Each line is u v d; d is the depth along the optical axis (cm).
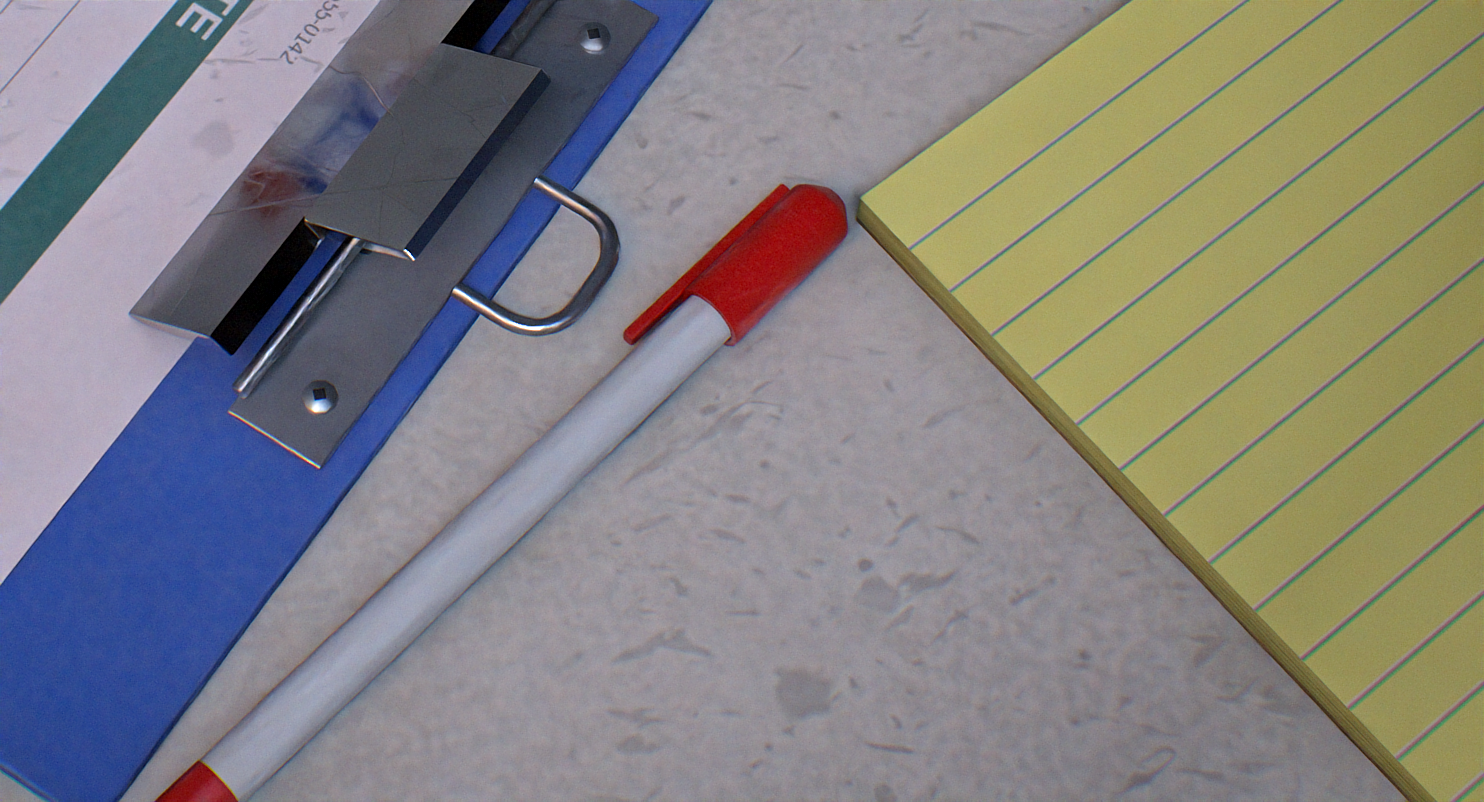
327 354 50.6
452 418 50.5
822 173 52.8
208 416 50.2
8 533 49.1
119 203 52.1
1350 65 53.0
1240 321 50.5
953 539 49.5
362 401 50.2
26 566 48.9
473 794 47.4
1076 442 50.0
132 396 50.3
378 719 48.0
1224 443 49.5
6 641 48.3
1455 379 50.0
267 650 48.5
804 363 51.0
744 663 48.5
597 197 52.6
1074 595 49.0
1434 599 48.2
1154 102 52.6
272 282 50.2
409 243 49.2
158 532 49.2
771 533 49.5
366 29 53.7
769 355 51.1
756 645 48.6
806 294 51.7
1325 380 50.0
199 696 48.2
